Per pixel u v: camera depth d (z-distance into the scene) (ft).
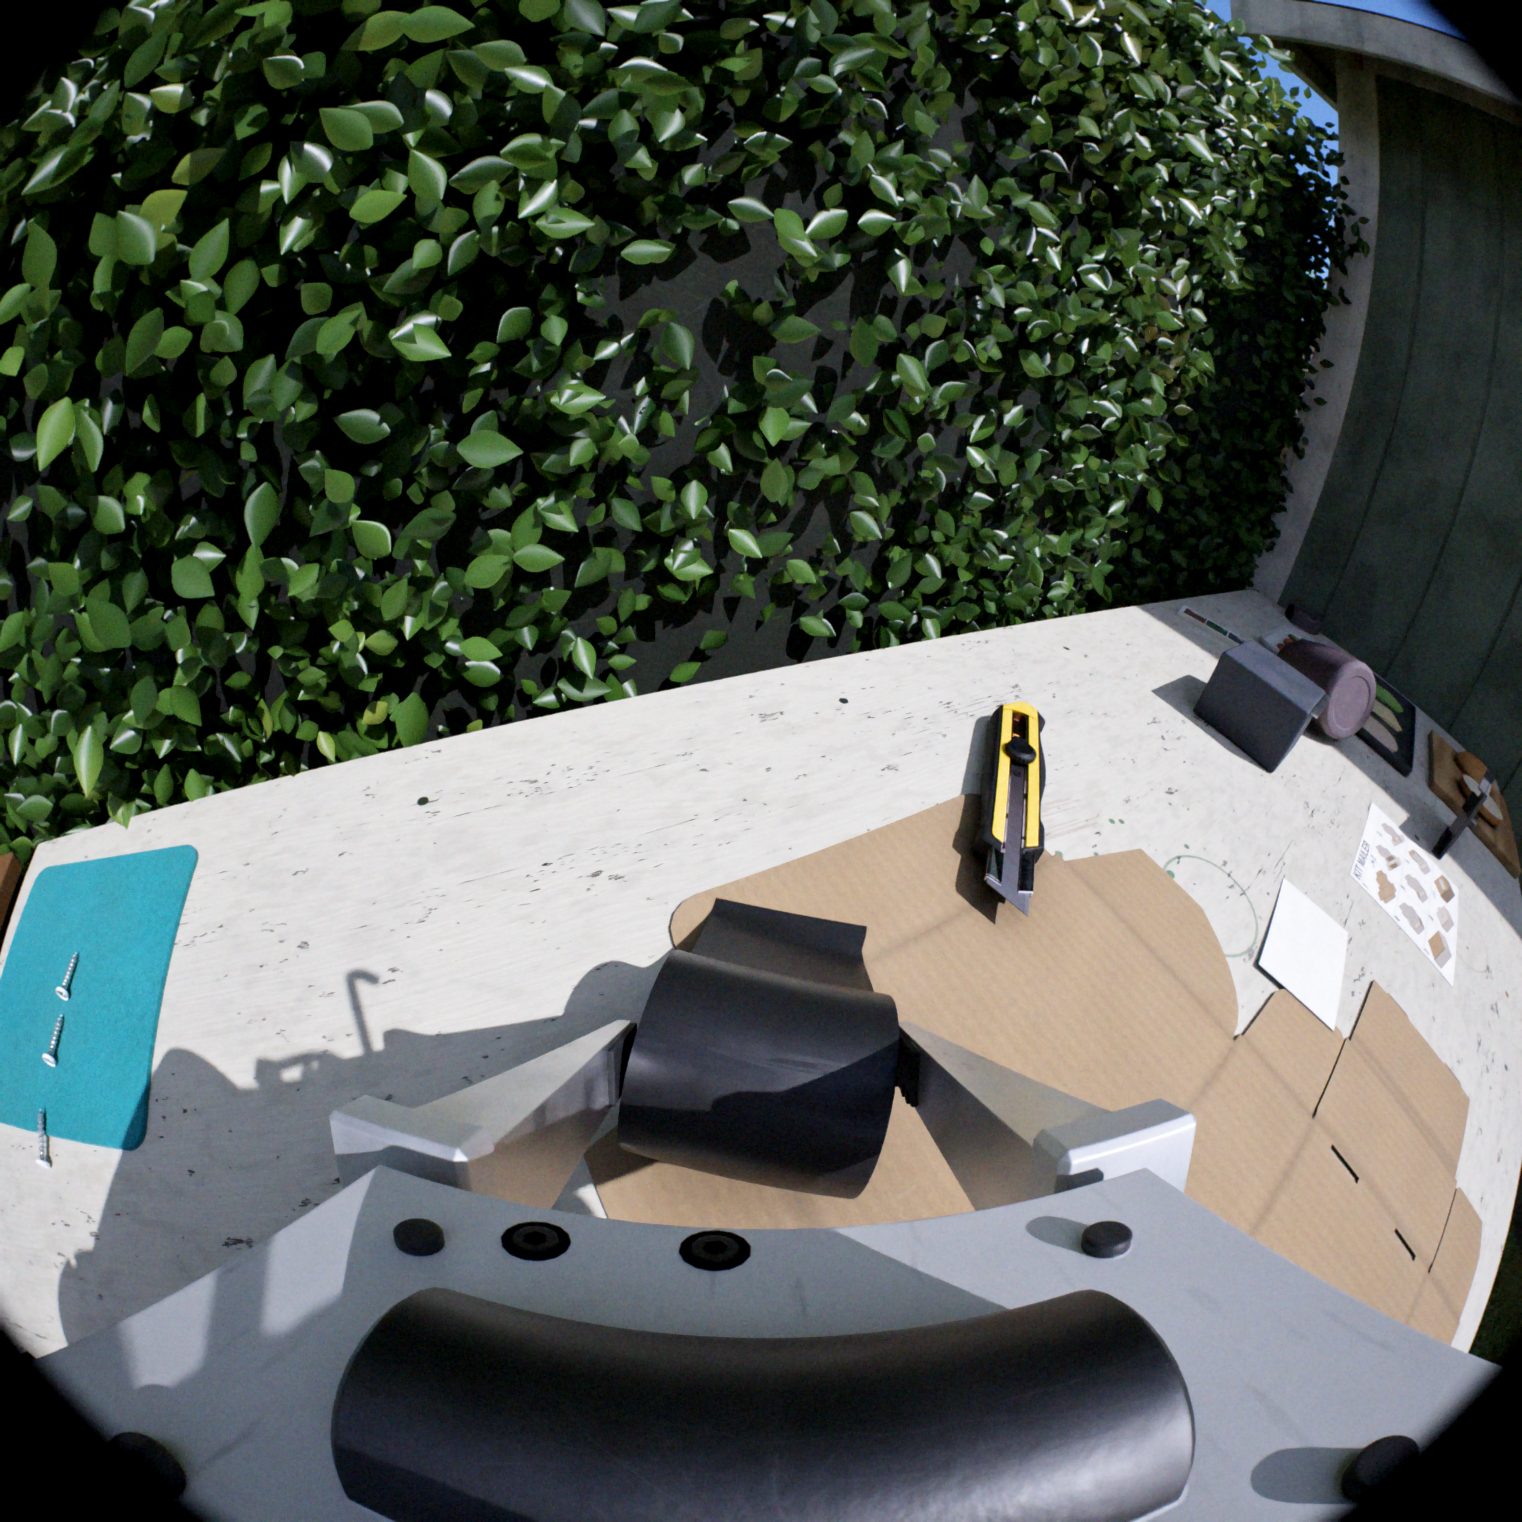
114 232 0.227
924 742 1.312
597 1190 0.521
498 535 1.136
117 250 0.248
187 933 0.628
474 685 1.382
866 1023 0.518
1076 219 1.286
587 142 0.708
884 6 0.605
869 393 1.425
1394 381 1.831
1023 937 0.883
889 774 1.208
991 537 1.845
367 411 0.796
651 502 1.341
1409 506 2.060
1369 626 2.575
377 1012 0.647
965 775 1.231
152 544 0.664
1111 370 1.670
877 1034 0.506
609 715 1.267
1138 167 1.159
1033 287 1.276
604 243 0.896
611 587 1.416
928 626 1.945
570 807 1.032
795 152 0.918
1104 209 1.289
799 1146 0.441
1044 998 0.787
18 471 0.392
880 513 1.653
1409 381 1.721
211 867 0.746
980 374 1.540
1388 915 0.907
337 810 0.927
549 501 1.116
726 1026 0.498
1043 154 1.053
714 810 1.072
